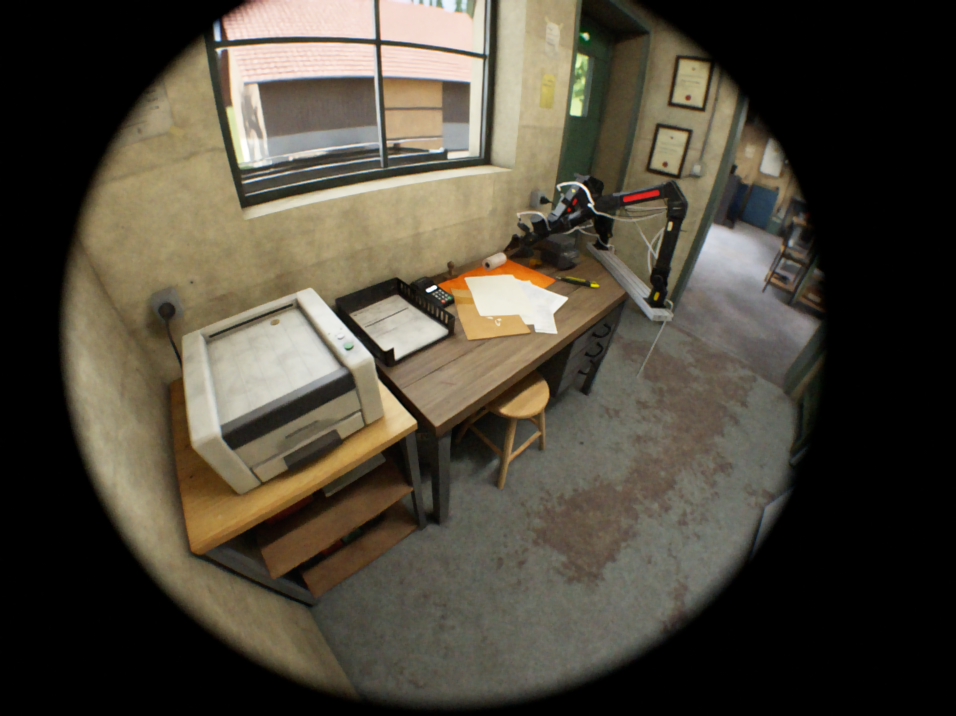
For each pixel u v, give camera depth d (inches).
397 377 32.65
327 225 35.79
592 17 54.17
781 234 199.19
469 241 52.85
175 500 20.50
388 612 36.02
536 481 52.47
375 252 42.08
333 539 29.92
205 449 17.46
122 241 22.28
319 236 35.83
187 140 22.27
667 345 82.53
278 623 23.99
